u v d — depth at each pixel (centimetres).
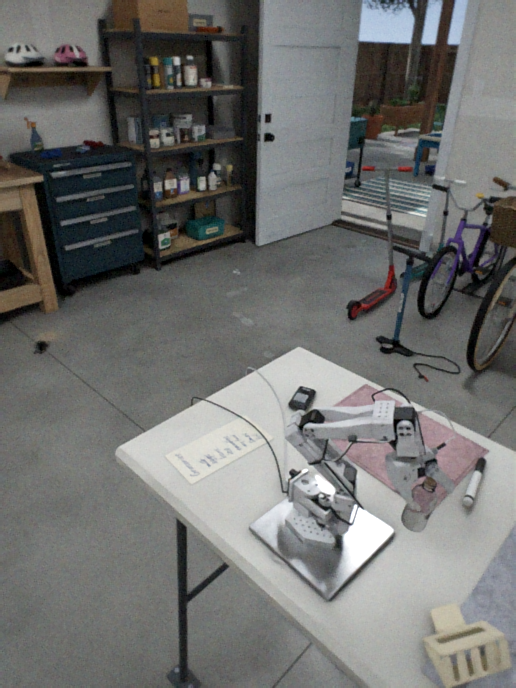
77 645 151.7
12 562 175.4
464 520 89.0
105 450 224.6
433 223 441.2
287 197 459.2
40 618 158.6
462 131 399.2
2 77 307.7
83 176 330.0
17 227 357.0
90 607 162.0
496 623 72.9
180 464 99.2
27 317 331.0
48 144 351.4
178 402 255.9
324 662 149.1
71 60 317.8
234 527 86.6
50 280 329.1
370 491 94.4
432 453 71.7
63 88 345.0
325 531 83.1
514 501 93.0
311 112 439.3
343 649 69.7
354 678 68.5
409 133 1105.5
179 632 132.1
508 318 271.5
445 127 405.3
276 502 91.6
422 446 69.2
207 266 414.3
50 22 324.4
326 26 413.7
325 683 144.2
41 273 322.8
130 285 378.4
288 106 417.9
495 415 252.4
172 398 258.7
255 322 332.0
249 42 442.9
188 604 163.6
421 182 696.1
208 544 86.6
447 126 404.0
